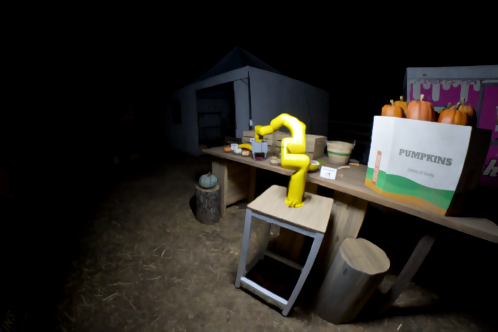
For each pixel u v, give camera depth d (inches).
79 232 82.17
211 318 38.79
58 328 33.34
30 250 65.19
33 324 31.84
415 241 35.01
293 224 31.01
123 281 53.51
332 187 35.59
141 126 239.57
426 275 21.10
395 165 21.10
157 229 84.12
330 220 39.26
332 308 27.60
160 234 80.03
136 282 53.19
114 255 66.55
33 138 179.81
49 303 41.01
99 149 220.78
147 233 81.26
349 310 24.14
